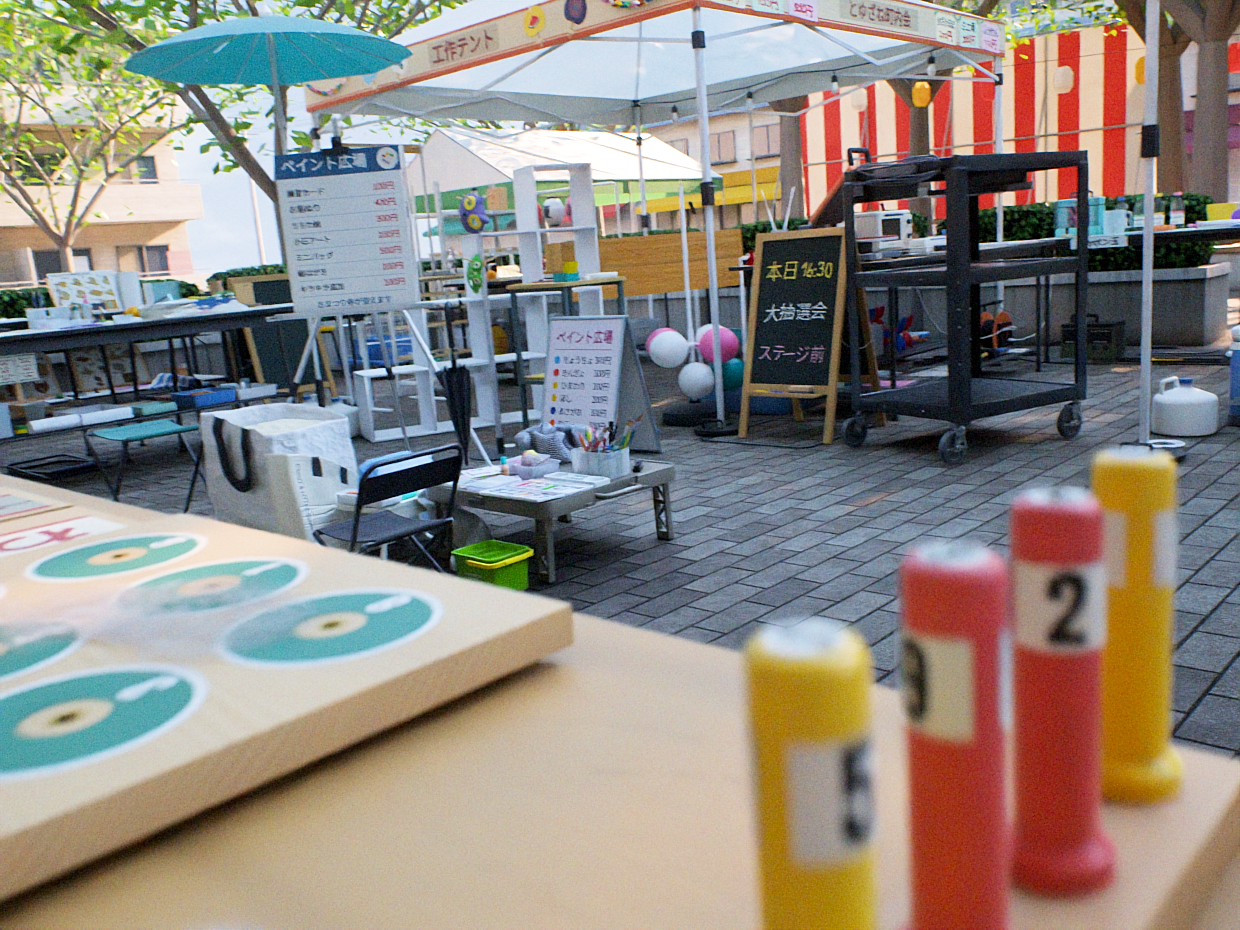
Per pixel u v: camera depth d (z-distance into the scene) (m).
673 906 0.236
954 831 0.170
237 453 3.334
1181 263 6.445
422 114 7.079
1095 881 0.202
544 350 5.653
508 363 7.523
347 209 3.566
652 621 2.469
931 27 5.887
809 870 0.137
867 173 3.955
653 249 6.282
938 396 4.101
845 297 4.332
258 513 3.312
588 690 0.356
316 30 4.779
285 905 0.248
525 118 7.775
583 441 3.050
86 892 0.260
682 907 0.235
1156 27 3.365
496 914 0.238
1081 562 0.192
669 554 2.993
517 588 2.752
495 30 5.273
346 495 3.090
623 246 6.195
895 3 5.592
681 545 3.076
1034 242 5.672
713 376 4.945
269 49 5.284
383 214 3.566
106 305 7.087
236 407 5.722
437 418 5.989
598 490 2.880
